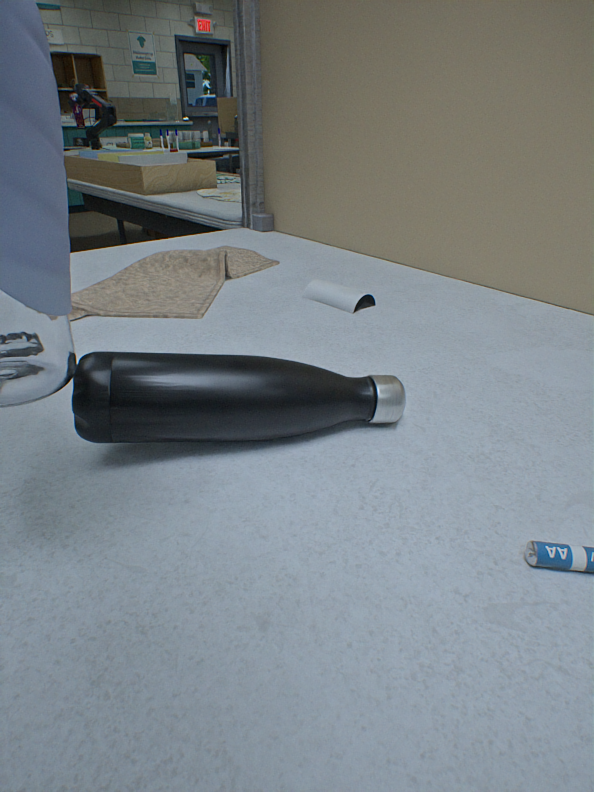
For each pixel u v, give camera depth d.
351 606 0.268
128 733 0.213
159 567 0.292
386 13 0.760
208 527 0.320
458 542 0.308
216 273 0.788
